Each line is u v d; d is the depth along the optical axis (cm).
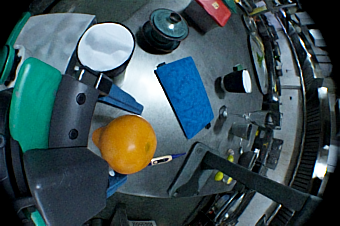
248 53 46.4
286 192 7.5
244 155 47.6
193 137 30.8
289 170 106.3
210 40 29.9
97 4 62.3
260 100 60.3
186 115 26.4
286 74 168.7
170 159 27.1
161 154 26.8
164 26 15.6
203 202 202.8
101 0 62.2
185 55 26.2
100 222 89.6
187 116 26.5
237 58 39.1
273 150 162.5
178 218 173.6
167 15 14.9
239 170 20.3
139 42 20.5
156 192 27.8
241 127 35.1
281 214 57.2
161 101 25.0
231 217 131.9
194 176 32.0
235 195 16.9
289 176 99.4
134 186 24.5
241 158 48.9
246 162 44.0
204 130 32.6
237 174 20.2
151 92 23.6
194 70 25.6
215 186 43.4
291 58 142.9
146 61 22.0
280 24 153.4
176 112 26.1
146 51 21.6
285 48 161.1
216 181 42.6
